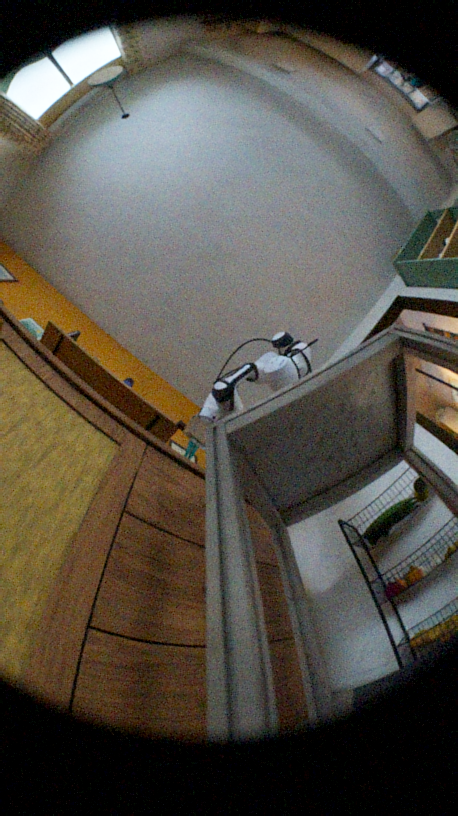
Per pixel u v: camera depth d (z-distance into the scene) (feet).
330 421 1.335
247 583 0.436
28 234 4.918
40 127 2.229
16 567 0.422
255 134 3.998
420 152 2.913
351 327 6.402
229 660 0.223
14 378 1.146
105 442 1.459
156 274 5.829
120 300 6.055
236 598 0.391
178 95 3.117
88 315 6.164
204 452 5.270
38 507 0.735
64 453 1.113
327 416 1.320
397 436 1.431
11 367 1.175
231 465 0.965
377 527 1.837
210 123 3.821
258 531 1.760
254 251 5.626
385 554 1.916
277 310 6.249
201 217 5.240
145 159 4.361
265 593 1.108
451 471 1.787
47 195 4.445
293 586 1.000
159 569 0.900
